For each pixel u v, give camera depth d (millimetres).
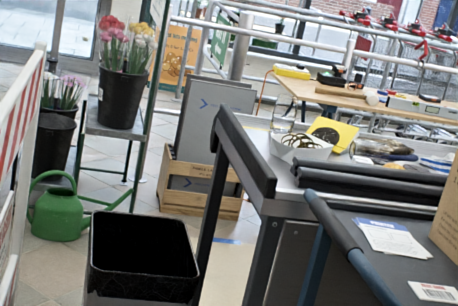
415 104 3329
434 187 1646
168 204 3386
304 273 1529
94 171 3734
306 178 1573
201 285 2171
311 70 6274
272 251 1505
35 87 1740
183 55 5571
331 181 1573
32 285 2498
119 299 1658
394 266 1169
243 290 2793
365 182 1590
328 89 3433
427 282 1134
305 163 1636
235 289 2787
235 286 2811
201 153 3375
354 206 1387
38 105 1885
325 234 1378
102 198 3401
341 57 10765
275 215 1475
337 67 3535
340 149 1919
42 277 2566
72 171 3235
